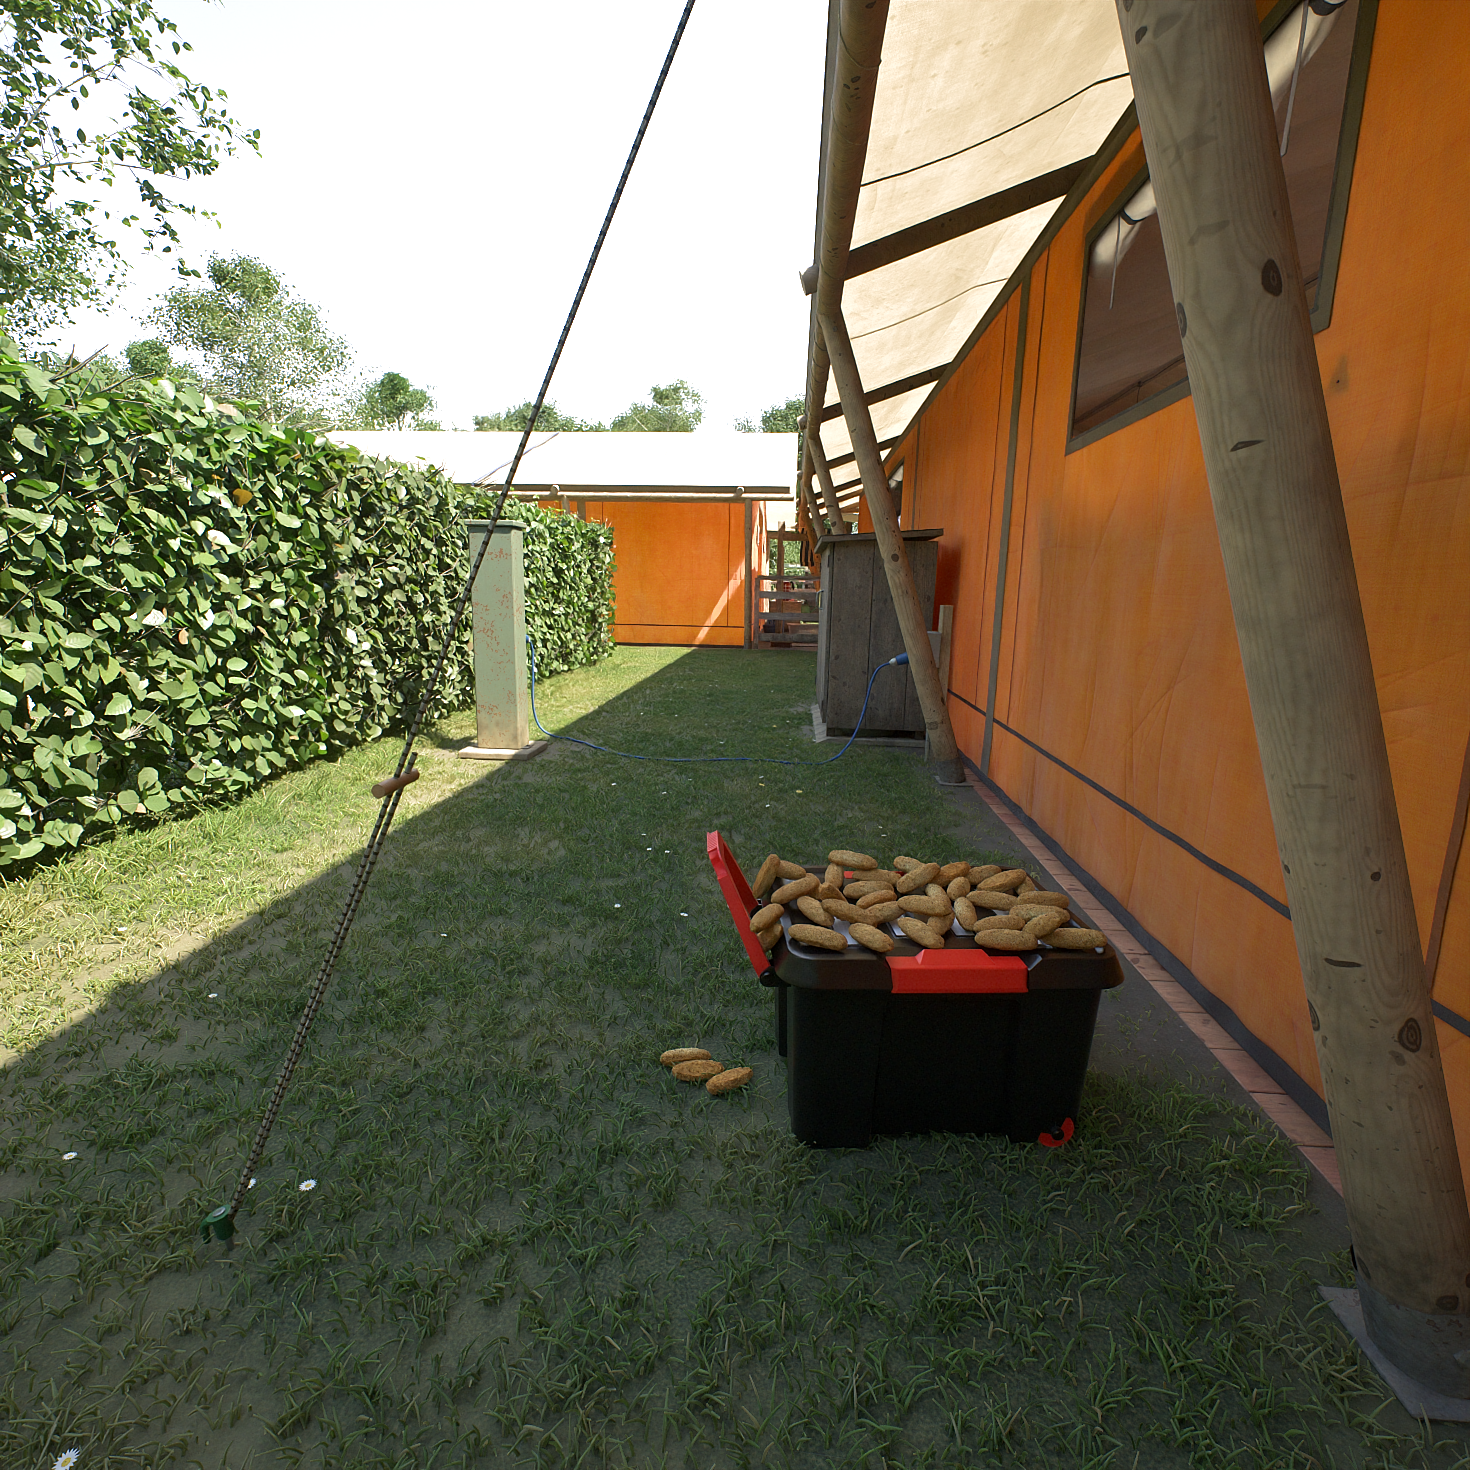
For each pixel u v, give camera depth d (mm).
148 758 2486
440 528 3938
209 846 2227
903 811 2729
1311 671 642
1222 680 1425
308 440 2867
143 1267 864
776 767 3346
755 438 11571
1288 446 611
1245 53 567
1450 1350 738
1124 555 1890
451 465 10114
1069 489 2279
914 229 2686
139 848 2189
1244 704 1359
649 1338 789
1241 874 1355
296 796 2761
